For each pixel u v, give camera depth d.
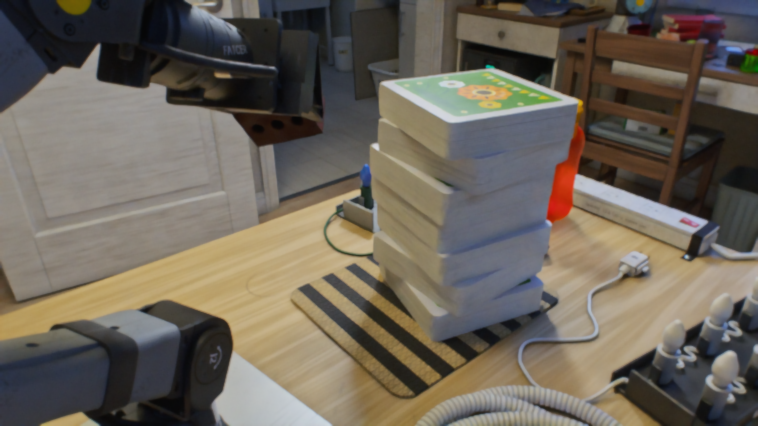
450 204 0.555
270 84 0.431
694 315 0.689
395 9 4.001
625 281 0.754
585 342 0.645
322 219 0.910
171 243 2.093
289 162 2.999
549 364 0.613
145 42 0.334
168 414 0.443
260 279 0.757
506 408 0.529
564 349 0.634
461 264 0.601
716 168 2.458
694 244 0.805
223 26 0.402
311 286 0.736
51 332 0.358
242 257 0.807
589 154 2.104
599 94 2.784
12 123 1.666
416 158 0.597
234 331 0.662
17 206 1.762
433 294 0.640
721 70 1.778
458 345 0.634
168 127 1.909
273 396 0.555
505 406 0.529
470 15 2.698
